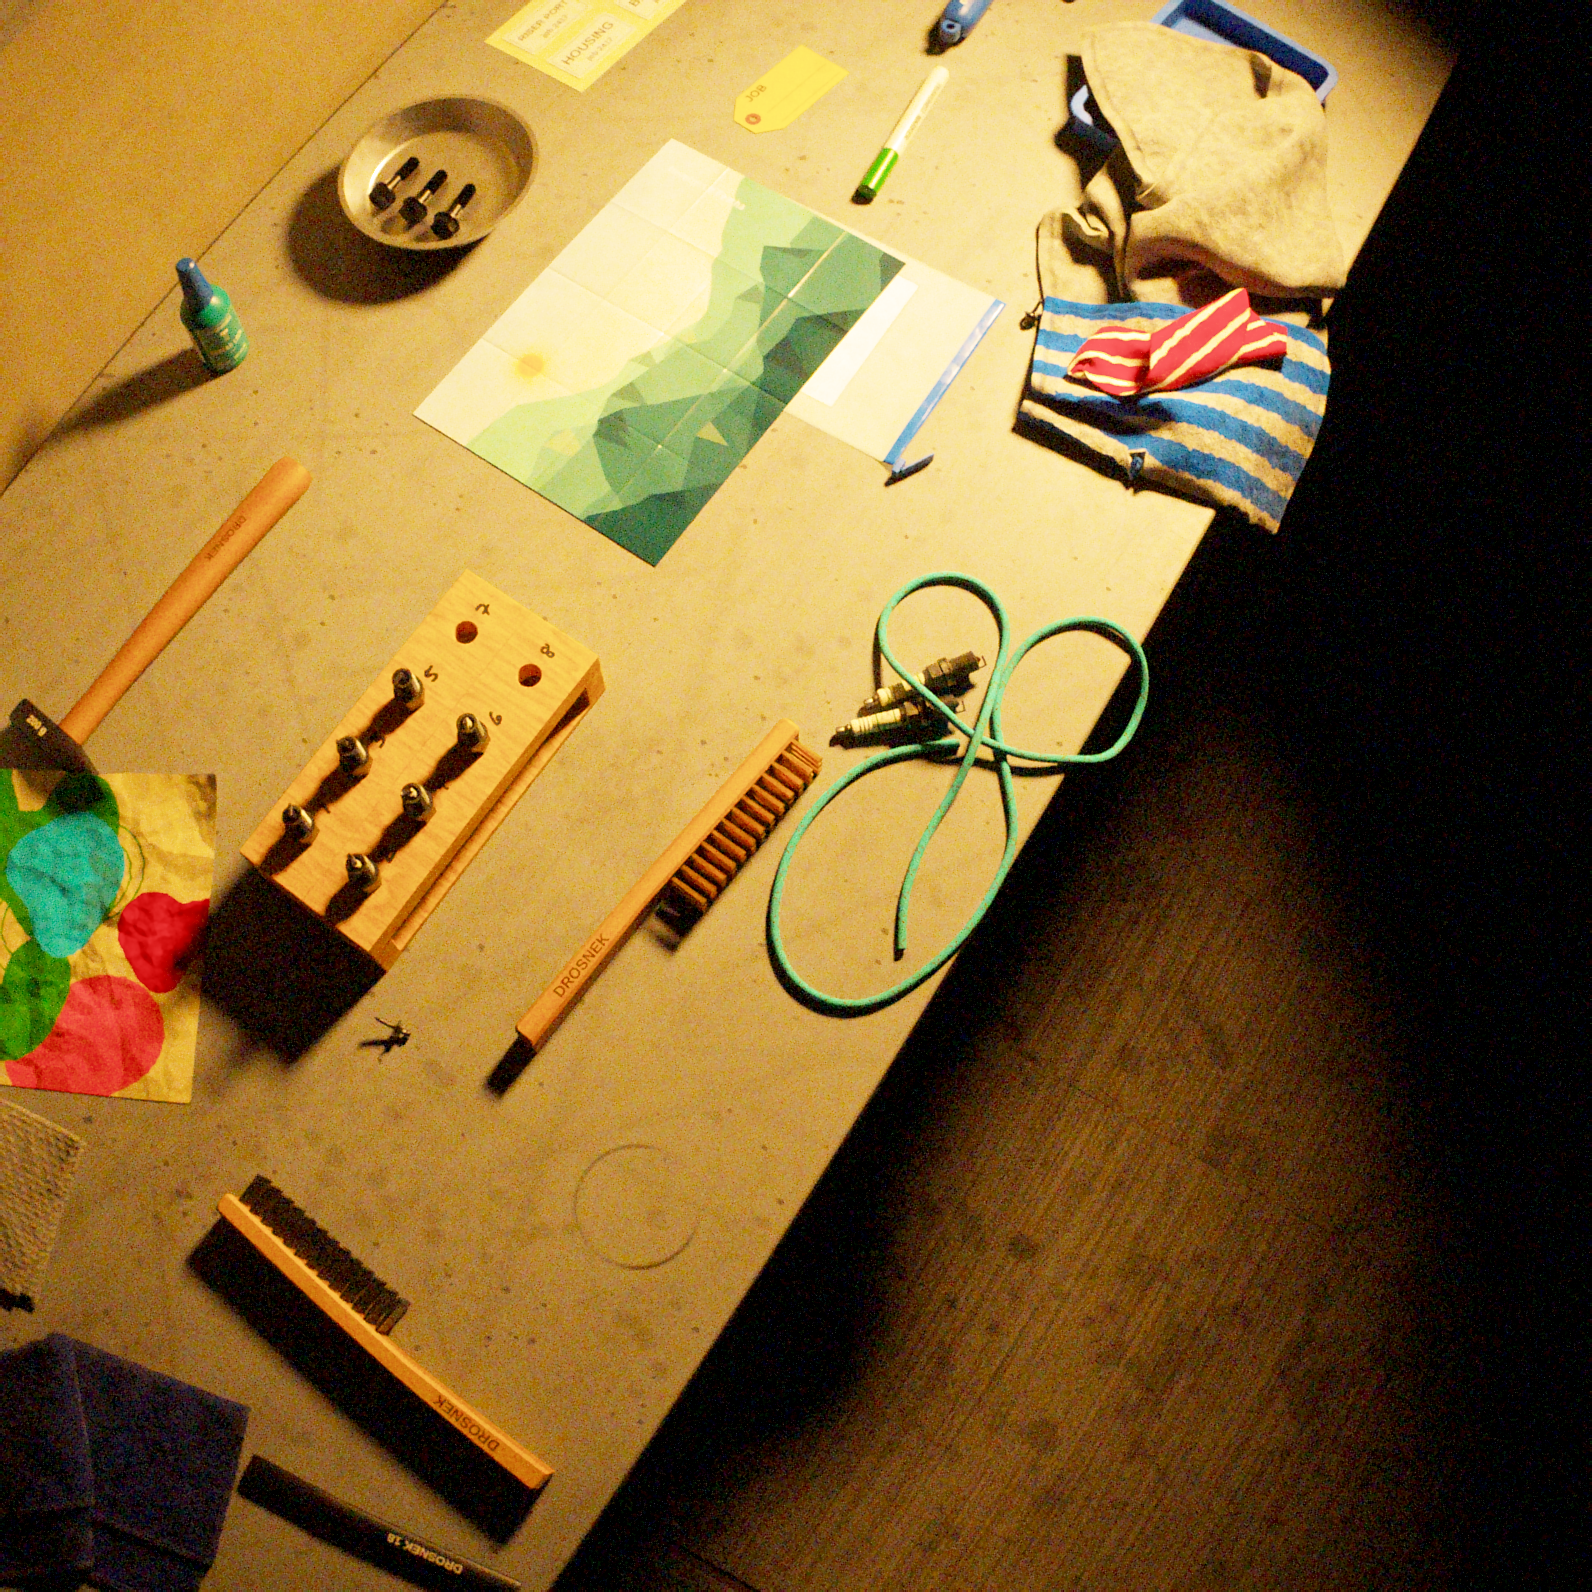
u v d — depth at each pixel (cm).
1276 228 117.7
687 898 104.7
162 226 117.5
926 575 112.3
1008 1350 180.3
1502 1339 179.6
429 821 101.3
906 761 108.4
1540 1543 170.5
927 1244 184.6
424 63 129.0
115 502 114.8
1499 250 233.2
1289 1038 192.7
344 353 118.9
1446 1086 190.4
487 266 121.6
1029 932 197.1
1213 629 210.6
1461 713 207.0
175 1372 94.3
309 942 103.9
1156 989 194.8
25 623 111.5
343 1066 101.3
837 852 106.3
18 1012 101.9
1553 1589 168.3
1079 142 126.2
